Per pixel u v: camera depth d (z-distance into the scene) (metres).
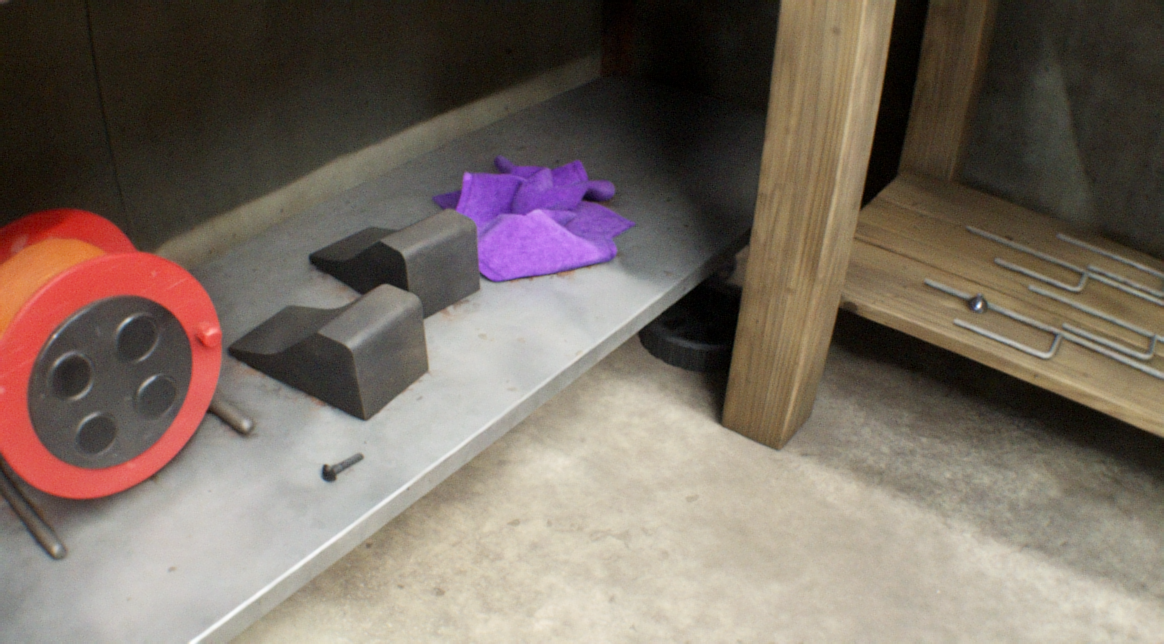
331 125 1.219
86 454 0.666
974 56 1.194
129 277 0.660
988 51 1.247
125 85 0.919
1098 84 1.207
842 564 0.958
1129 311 1.042
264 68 1.080
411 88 1.314
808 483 1.064
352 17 1.161
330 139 1.228
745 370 1.073
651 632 0.882
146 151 0.984
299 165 1.201
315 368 0.865
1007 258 1.135
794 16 0.811
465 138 1.412
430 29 1.291
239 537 0.738
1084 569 0.933
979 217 1.224
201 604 0.672
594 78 1.679
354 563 0.938
